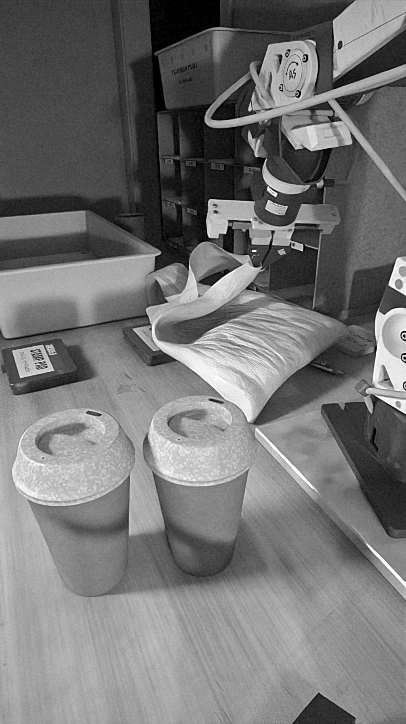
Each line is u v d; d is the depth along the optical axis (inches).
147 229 97.75
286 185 19.19
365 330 28.13
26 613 12.22
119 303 30.67
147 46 83.73
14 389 22.36
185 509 11.53
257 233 21.54
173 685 10.55
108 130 93.14
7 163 88.21
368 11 12.99
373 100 24.96
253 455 11.47
